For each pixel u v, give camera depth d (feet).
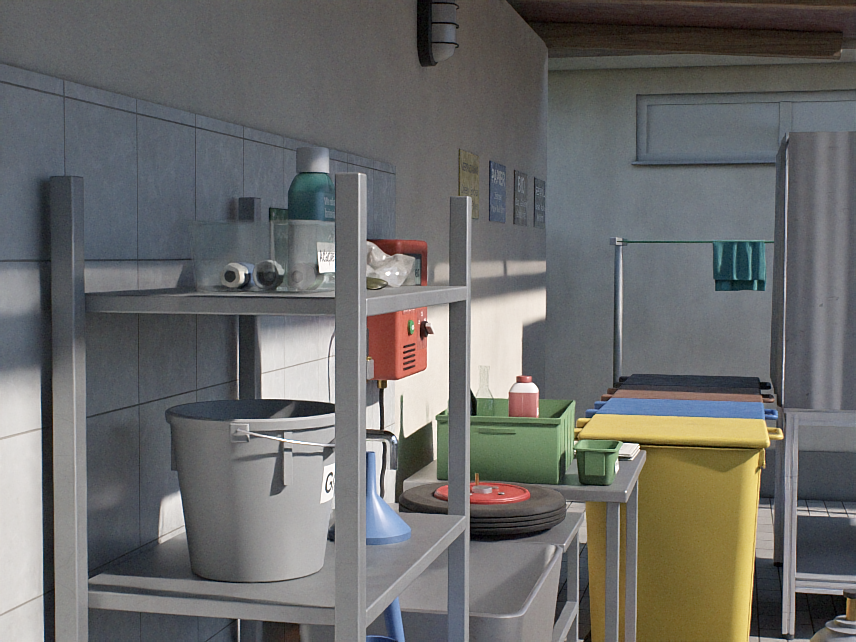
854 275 15.439
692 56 23.838
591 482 10.302
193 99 6.598
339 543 4.890
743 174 25.006
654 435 12.257
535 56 17.446
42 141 5.129
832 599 17.759
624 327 25.679
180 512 6.465
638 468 11.238
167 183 6.253
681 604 12.382
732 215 25.093
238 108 7.189
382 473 9.433
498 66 14.817
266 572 5.377
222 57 6.956
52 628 5.268
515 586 8.855
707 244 25.229
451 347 6.770
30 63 5.082
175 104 6.389
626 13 17.177
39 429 5.144
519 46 16.185
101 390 5.640
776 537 19.581
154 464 6.166
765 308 25.042
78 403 5.141
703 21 17.357
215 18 6.855
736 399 15.293
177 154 6.359
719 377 18.025
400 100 10.594
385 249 9.147
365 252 4.885
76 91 5.384
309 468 5.393
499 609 8.872
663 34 17.948
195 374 6.615
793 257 15.580
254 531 5.337
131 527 5.943
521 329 16.703
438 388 12.120
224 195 6.947
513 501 9.144
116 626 5.815
